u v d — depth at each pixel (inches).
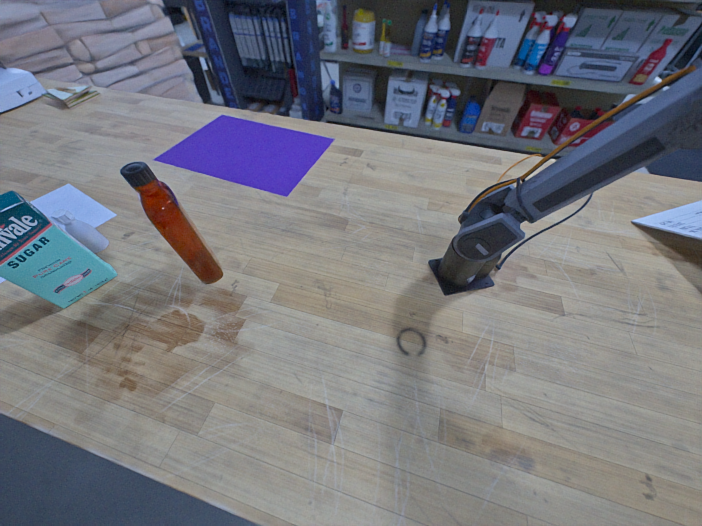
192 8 77.17
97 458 37.47
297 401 14.17
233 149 29.14
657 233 22.27
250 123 32.80
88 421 13.47
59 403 13.94
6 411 13.69
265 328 16.64
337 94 83.48
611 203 24.55
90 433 13.17
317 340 16.22
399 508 11.67
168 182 25.44
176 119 33.16
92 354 15.50
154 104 35.63
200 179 25.80
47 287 15.84
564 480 12.34
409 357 15.68
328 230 21.89
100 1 56.21
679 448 13.16
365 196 24.62
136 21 62.57
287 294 18.15
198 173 26.39
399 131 87.58
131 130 31.33
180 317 17.00
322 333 16.50
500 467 12.60
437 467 12.56
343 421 13.65
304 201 24.06
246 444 12.99
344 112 89.71
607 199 24.90
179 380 14.72
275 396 14.30
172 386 14.53
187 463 12.51
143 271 19.12
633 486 12.25
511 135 81.90
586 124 72.92
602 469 12.61
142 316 17.00
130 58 63.44
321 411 13.90
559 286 18.89
